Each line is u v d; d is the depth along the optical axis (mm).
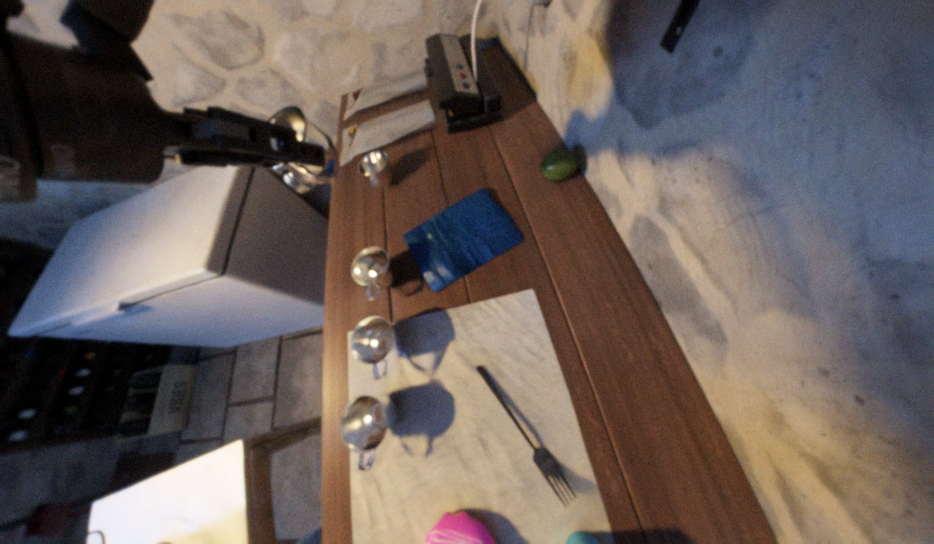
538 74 549
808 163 155
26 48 83
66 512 847
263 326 1156
